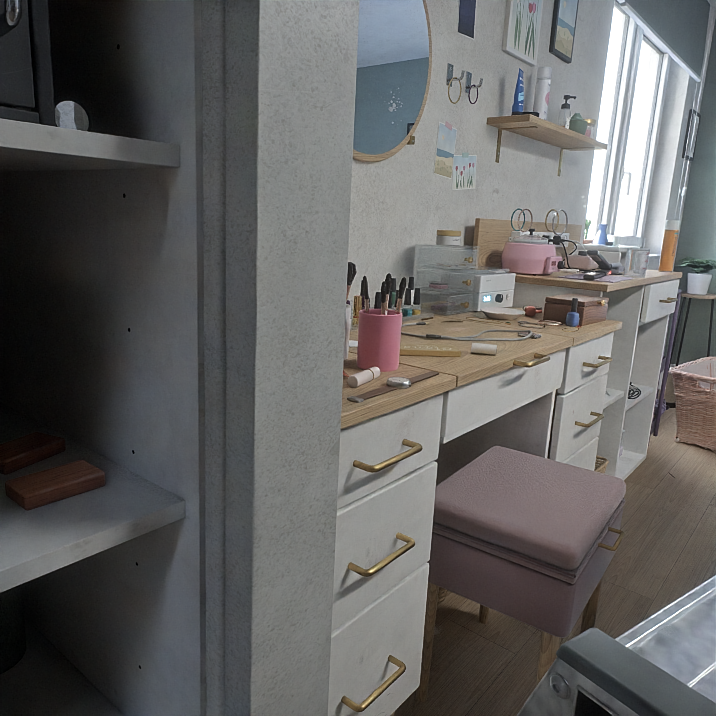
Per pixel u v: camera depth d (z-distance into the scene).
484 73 1.913
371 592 0.937
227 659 0.587
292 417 0.548
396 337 1.007
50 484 0.555
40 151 0.420
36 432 0.679
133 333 0.590
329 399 0.584
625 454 2.587
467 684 1.357
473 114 1.905
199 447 0.547
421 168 1.738
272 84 0.464
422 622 1.090
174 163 0.500
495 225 2.026
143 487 0.593
